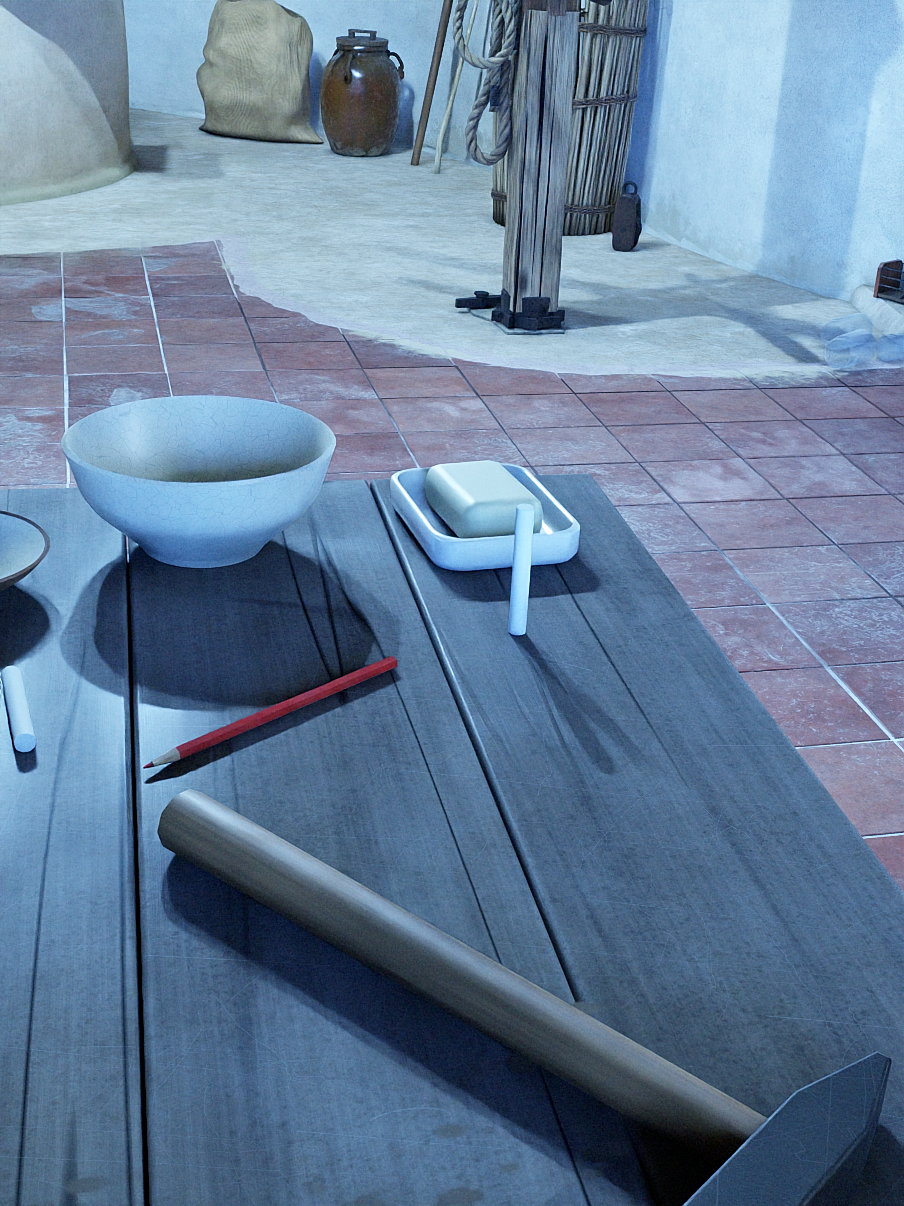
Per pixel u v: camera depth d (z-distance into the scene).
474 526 0.971
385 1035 0.585
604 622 0.909
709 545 3.194
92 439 0.975
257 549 0.963
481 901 0.663
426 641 0.877
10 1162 0.521
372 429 3.730
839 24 4.834
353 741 0.776
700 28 5.372
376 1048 0.579
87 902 0.649
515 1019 0.565
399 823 0.713
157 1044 0.575
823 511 3.393
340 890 0.620
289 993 0.604
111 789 0.727
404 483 1.053
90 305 4.588
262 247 5.323
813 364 4.381
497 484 1.000
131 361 4.122
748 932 0.652
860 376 4.306
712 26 5.311
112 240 5.319
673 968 0.628
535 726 0.797
